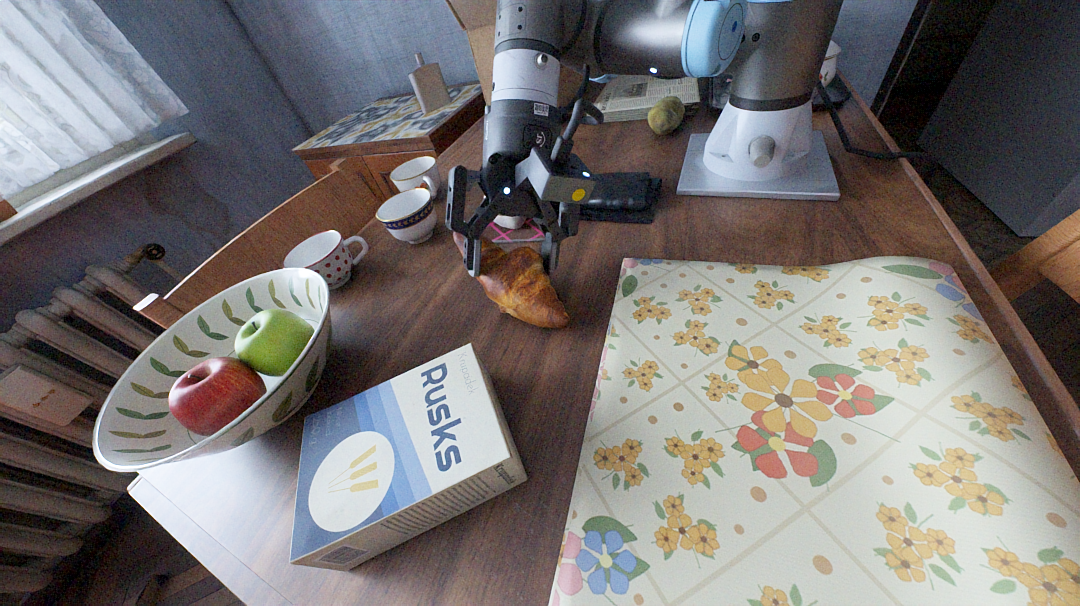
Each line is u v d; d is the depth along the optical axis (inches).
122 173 37.12
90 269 36.50
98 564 40.47
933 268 10.75
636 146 23.10
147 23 40.72
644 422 10.20
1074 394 30.72
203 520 11.17
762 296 12.35
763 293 12.43
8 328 34.00
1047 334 34.94
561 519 9.04
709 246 14.93
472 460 8.47
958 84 53.23
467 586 8.45
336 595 8.89
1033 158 41.93
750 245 14.43
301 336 13.37
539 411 11.34
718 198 17.16
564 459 10.10
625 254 15.77
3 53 28.33
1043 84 40.59
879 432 8.49
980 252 43.74
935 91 73.56
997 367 8.39
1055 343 34.14
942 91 73.11
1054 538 6.09
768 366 10.51
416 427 9.40
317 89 54.14
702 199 17.39
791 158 16.07
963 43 66.94
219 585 36.06
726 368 10.78
